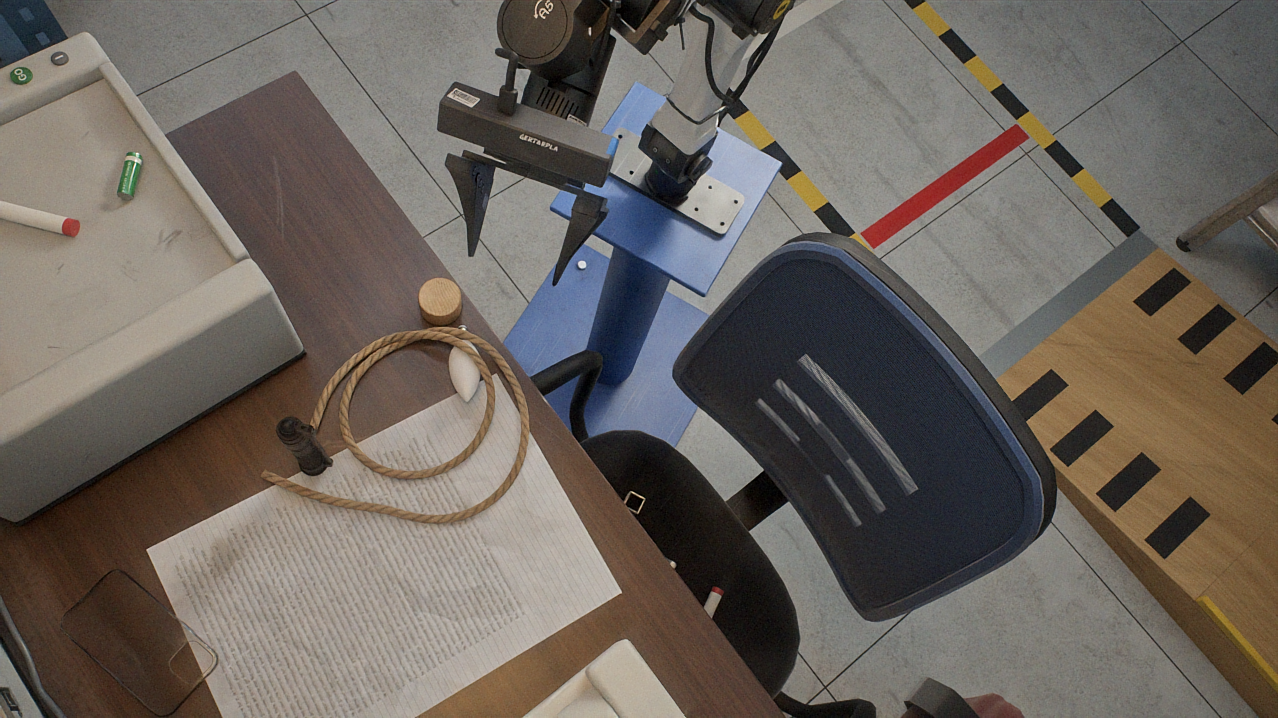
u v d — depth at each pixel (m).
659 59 2.251
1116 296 2.187
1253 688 1.883
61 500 1.032
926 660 1.865
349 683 1.018
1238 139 2.406
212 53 2.095
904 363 1.061
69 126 0.998
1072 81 2.397
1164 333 2.147
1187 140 2.384
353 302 1.160
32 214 0.944
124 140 1.001
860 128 2.264
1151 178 2.330
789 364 1.212
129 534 1.039
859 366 1.105
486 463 1.117
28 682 1.007
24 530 1.026
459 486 1.103
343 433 1.097
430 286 1.143
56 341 0.923
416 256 1.192
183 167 0.979
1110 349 2.124
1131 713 1.886
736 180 1.318
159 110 2.032
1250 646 1.838
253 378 1.087
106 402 0.925
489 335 1.170
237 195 1.186
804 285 1.093
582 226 0.763
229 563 1.042
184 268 0.964
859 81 2.309
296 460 1.089
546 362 1.949
